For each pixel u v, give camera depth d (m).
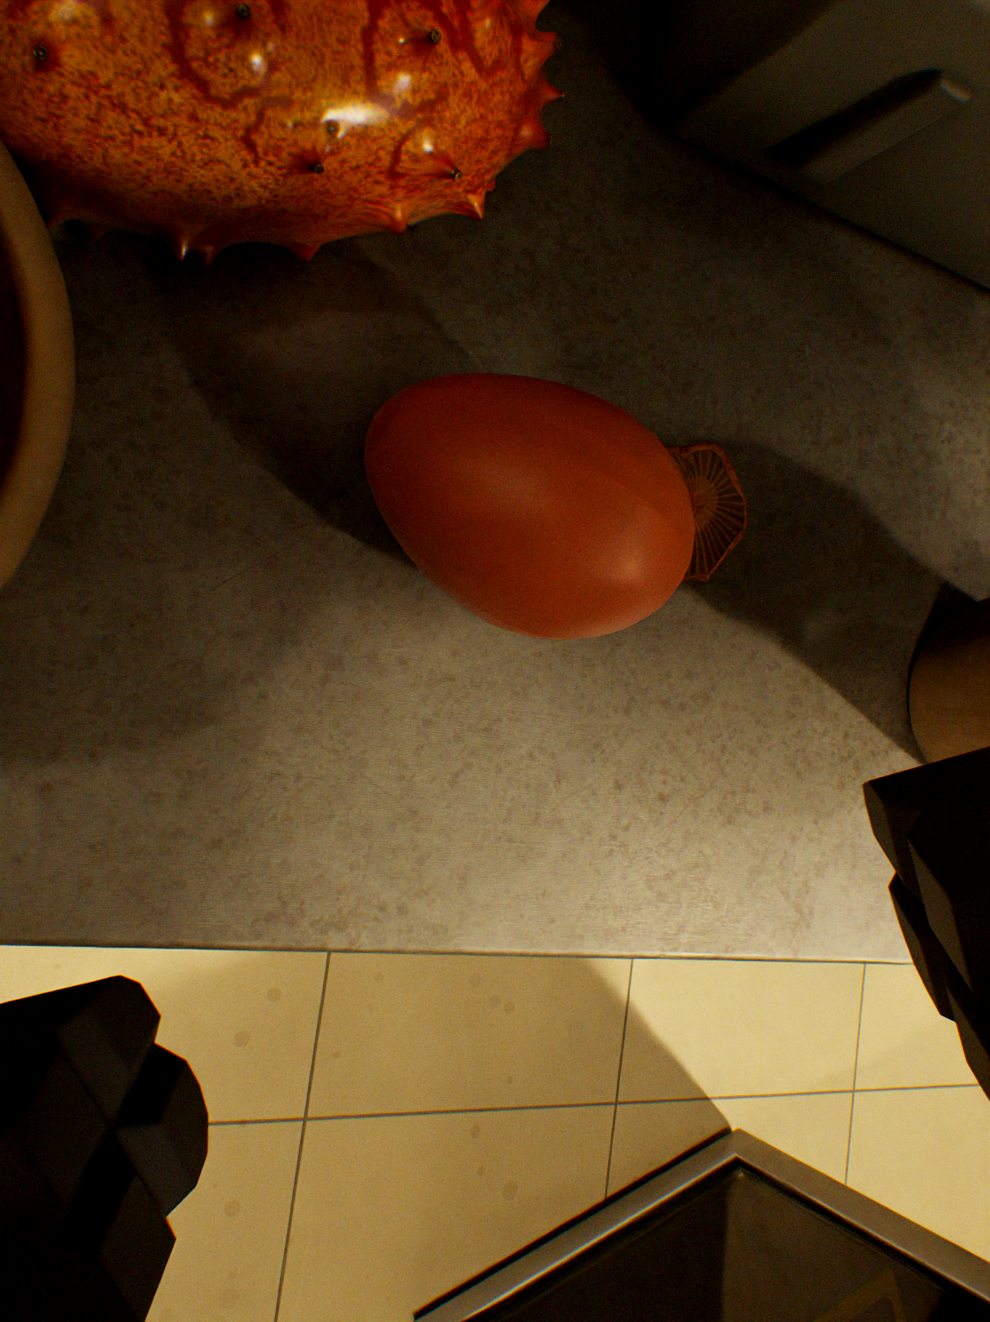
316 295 0.254
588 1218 1.297
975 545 0.355
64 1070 0.067
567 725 0.280
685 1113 1.390
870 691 0.330
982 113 0.268
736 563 0.309
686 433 0.302
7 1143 0.062
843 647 0.326
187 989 1.113
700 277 0.307
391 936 0.256
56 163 0.184
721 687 0.304
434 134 0.202
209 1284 1.110
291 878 0.245
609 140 0.295
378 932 0.254
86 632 0.227
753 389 0.314
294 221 0.207
